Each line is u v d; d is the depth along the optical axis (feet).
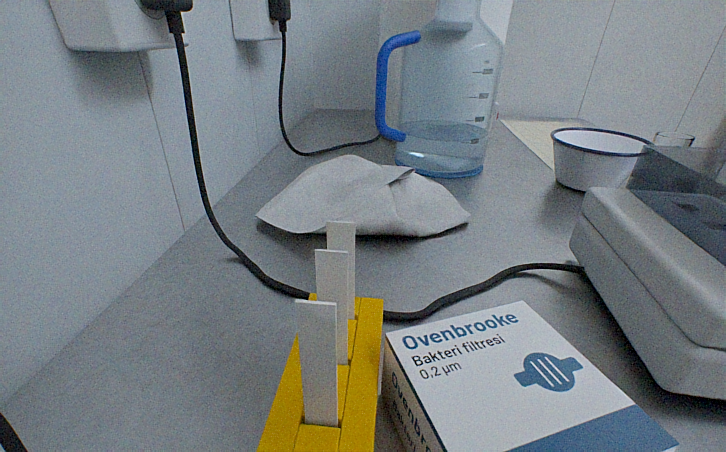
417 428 0.533
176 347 0.795
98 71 0.871
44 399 0.680
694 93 2.833
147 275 1.024
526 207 1.449
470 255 1.135
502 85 2.957
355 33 2.889
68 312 0.831
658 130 2.994
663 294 0.689
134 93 0.995
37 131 0.733
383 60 1.518
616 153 1.402
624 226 0.840
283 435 0.509
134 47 0.801
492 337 0.611
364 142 2.184
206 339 0.817
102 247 0.918
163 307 0.908
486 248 1.172
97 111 0.876
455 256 1.129
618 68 2.803
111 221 0.943
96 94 0.870
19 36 0.689
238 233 1.240
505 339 0.607
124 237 0.994
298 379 0.593
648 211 0.886
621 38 2.704
